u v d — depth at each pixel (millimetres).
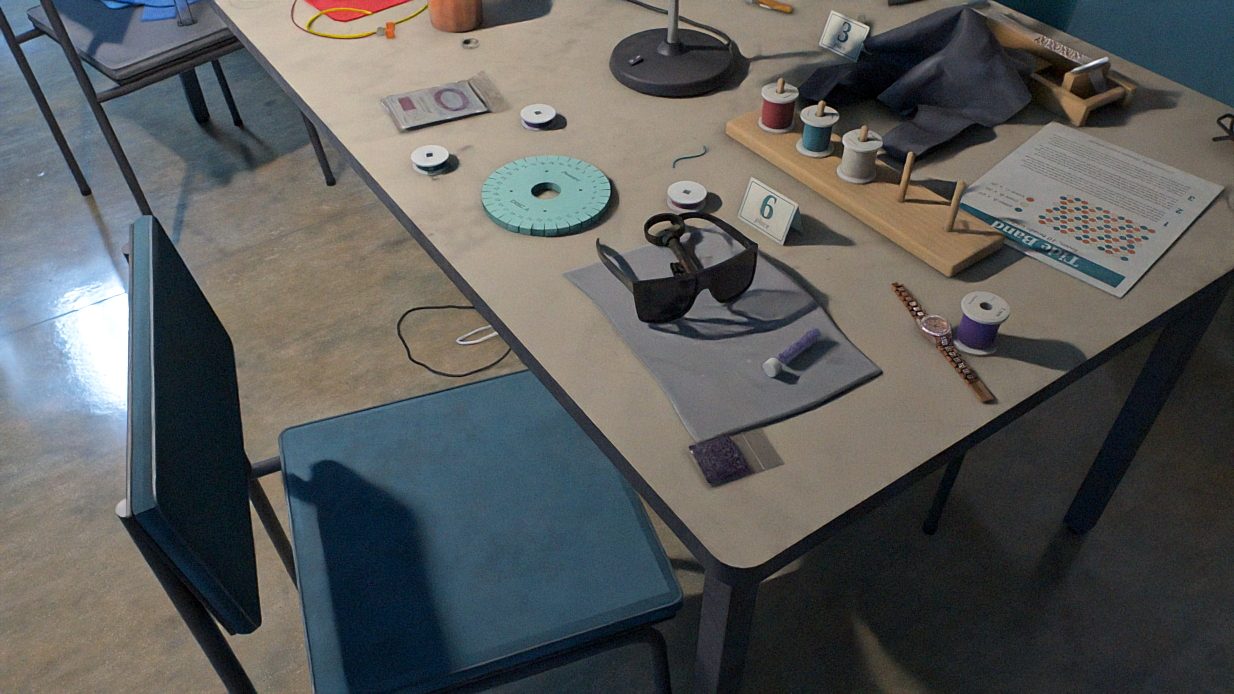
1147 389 1443
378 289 2176
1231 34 1395
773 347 958
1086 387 1945
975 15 1242
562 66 1377
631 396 915
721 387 919
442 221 1115
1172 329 1370
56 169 2531
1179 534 1690
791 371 934
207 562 791
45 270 2232
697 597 1606
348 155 1236
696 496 830
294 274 2216
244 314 2118
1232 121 1209
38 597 1614
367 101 1311
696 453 856
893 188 1122
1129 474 1786
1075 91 1266
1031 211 1118
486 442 1234
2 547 1686
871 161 1114
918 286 1027
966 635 1553
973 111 1267
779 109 1187
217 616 838
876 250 1072
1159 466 1799
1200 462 1805
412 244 2293
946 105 1275
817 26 1462
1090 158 1196
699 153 1214
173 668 1521
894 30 1279
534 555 1111
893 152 1200
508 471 1200
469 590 1079
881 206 1097
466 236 1095
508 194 1135
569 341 970
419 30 1461
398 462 1211
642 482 851
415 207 1135
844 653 1532
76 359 2020
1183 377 1963
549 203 1122
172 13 2113
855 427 886
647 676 1506
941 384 924
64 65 2936
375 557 1111
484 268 1053
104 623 1578
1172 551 1665
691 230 1100
